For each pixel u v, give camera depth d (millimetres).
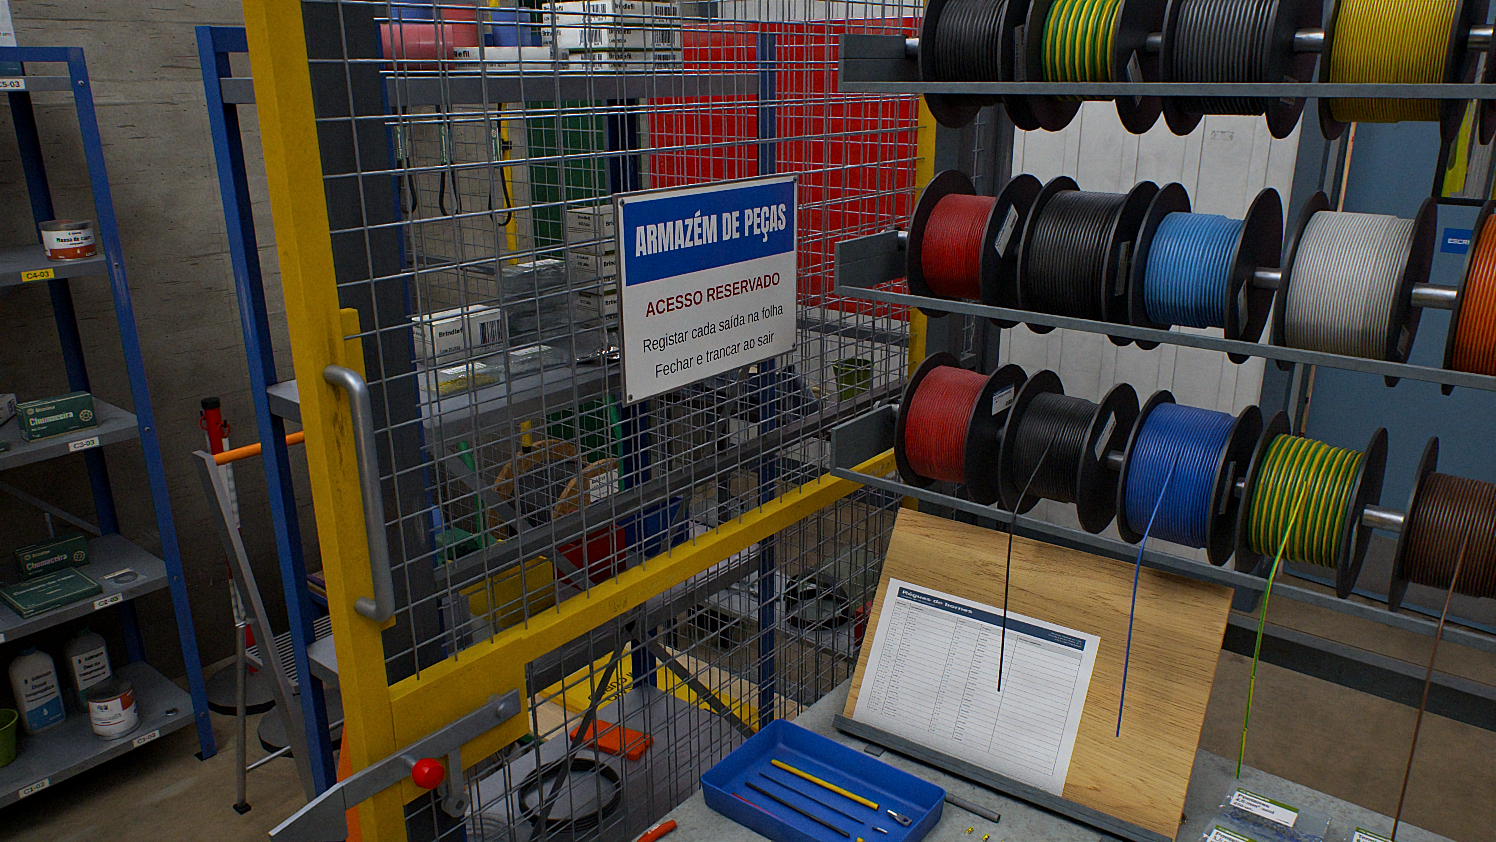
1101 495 1317
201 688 2847
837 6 4076
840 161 2401
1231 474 1194
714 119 2596
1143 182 1204
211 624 3338
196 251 3085
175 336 3085
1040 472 1312
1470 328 983
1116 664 1337
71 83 2347
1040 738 1362
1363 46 984
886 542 4199
